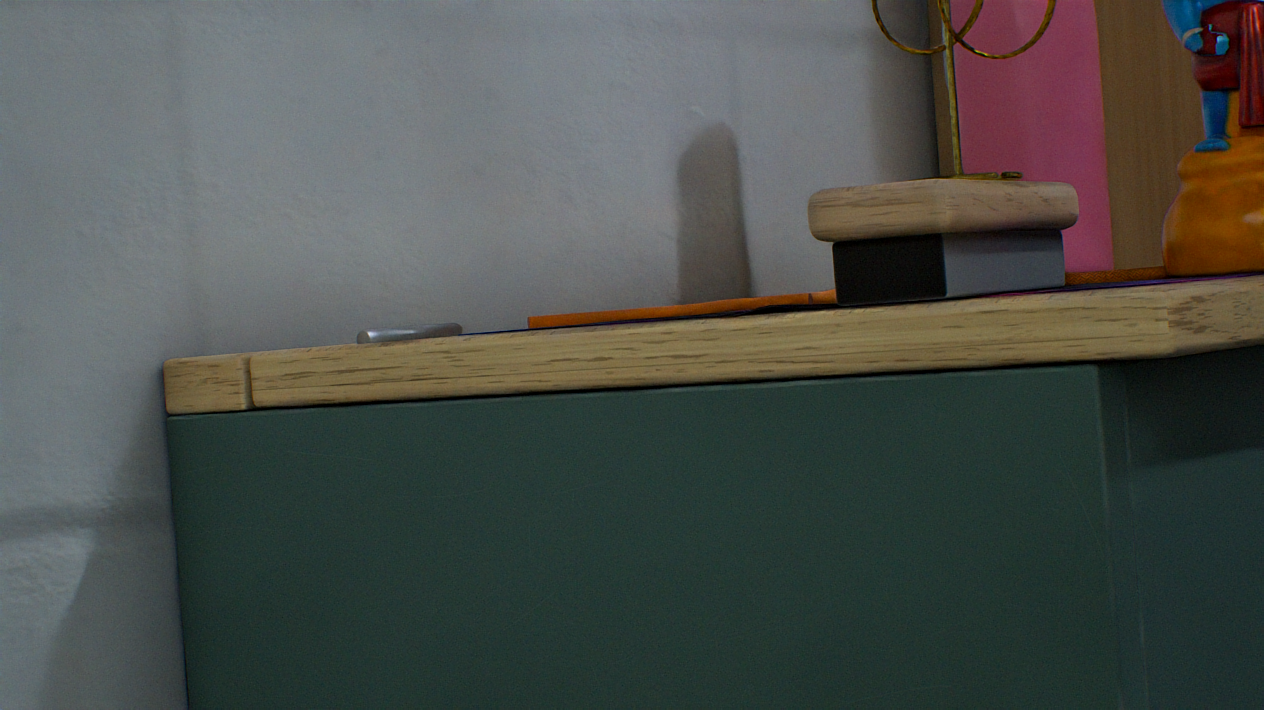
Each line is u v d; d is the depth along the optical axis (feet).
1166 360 2.961
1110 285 3.350
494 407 3.270
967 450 2.916
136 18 3.583
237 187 3.719
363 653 3.407
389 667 3.385
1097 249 4.398
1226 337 2.889
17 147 3.407
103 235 3.516
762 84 4.798
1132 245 5.040
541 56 4.285
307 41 3.848
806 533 3.035
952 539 2.932
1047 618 2.874
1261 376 3.166
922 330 2.938
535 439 3.238
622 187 4.442
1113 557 2.834
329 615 3.435
